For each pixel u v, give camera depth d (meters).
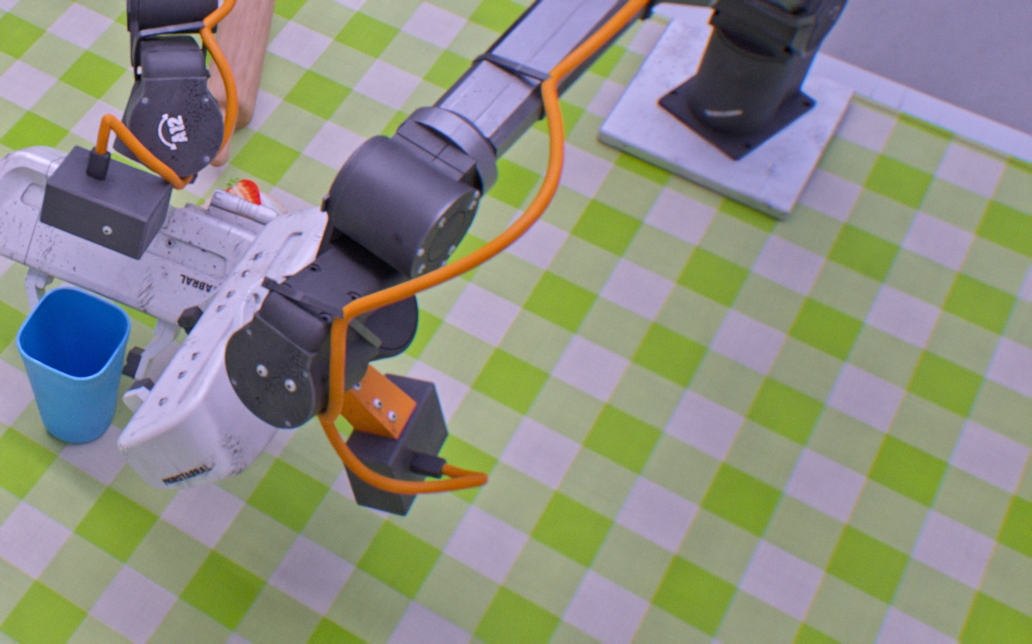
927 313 1.155
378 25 1.359
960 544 1.040
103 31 1.364
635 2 0.848
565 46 0.851
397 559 1.045
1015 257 1.184
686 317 1.159
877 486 1.068
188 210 1.050
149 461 0.903
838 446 1.088
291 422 0.829
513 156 1.261
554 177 0.771
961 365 1.126
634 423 1.104
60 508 1.076
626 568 1.036
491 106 0.838
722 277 1.181
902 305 1.160
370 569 1.041
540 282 1.183
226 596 1.032
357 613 1.022
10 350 1.158
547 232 1.212
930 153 1.251
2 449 1.106
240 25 1.304
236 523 1.065
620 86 1.306
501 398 1.120
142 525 1.066
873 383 1.119
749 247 1.198
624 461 1.086
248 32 1.300
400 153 0.818
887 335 1.144
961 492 1.063
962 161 1.244
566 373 1.132
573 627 1.011
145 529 1.064
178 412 0.877
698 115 1.254
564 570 1.036
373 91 1.310
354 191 0.814
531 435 1.101
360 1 1.378
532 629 1.011
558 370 1.134
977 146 1.254
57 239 1.072
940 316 1.153
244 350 0.834
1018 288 1.167
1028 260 1.182
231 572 1.042
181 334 1.163
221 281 1.044
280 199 1.241
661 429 1.101
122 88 1.321
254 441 0.886
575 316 1.163
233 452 0.880
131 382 1.138
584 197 1.233
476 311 1.168
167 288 1.054
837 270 1.182
